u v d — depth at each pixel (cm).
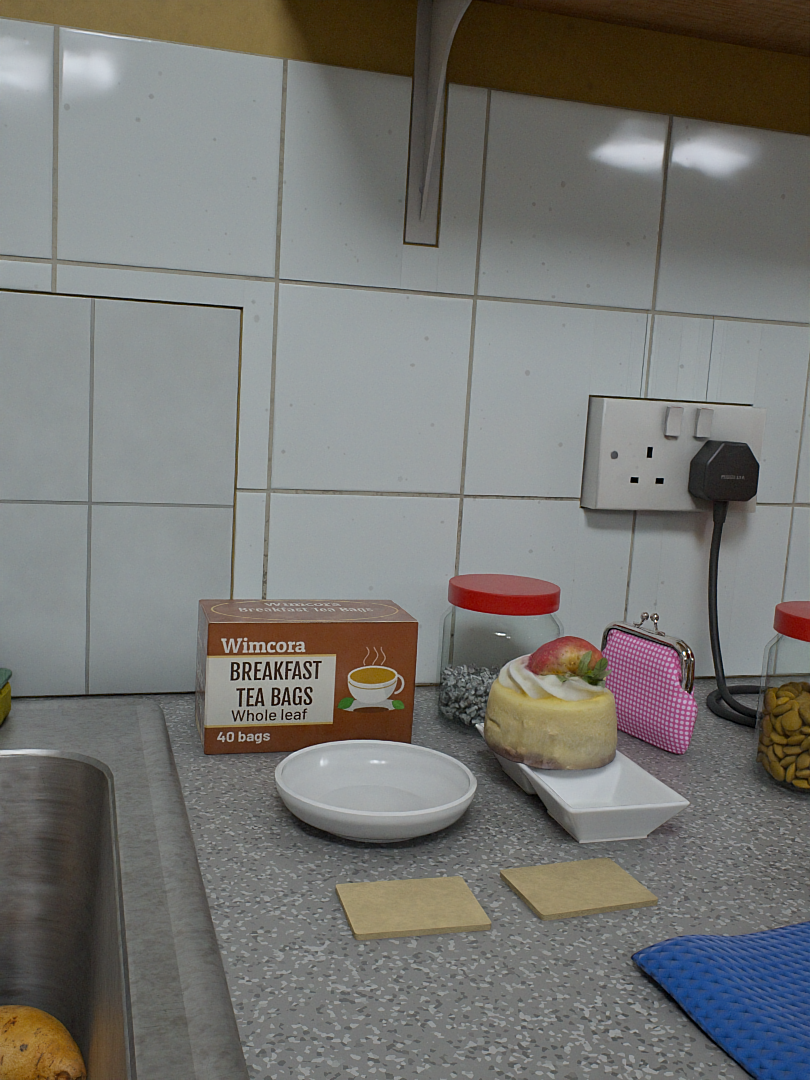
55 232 71.1
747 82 83.9
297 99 74.0
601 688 61.5
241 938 45.2
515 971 44.0
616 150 81.3
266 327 75.9
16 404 71.9
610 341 83.6
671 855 55.9
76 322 72.2
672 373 85.6
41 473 73.1
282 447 77.6
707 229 84.5
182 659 77.9
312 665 67.3
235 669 66.0
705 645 90.6
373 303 77.8
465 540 82.9
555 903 49.3
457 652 84.2
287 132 74.2
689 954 43.6
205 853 53.0
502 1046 38.9
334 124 75.0
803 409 89.8
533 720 60.4
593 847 56.4
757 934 47.2
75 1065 57.1
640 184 82.3
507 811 60.5
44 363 72.0
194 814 57.5
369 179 76.3
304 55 74.1
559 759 60.2
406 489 80.8
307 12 73.7
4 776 64.5
